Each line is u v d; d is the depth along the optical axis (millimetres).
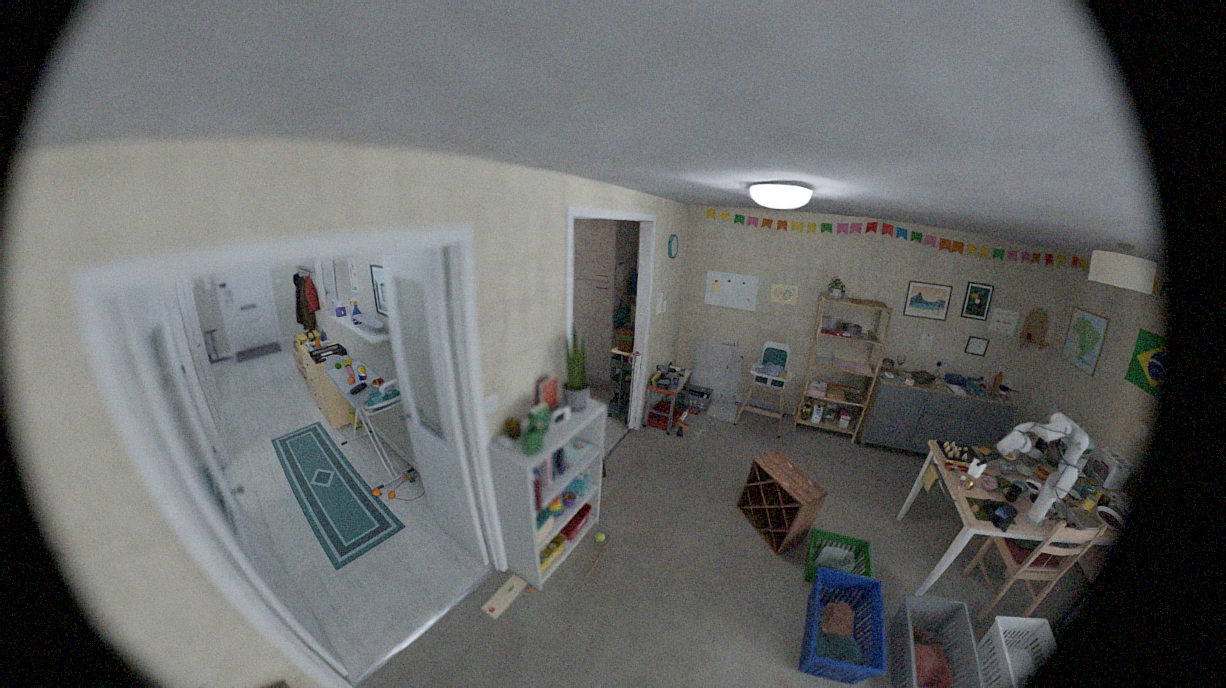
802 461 2587
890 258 2545
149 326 528
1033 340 1634
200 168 477
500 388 1516
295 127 570
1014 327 1798
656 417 3490
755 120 633
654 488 2450
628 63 438
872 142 601
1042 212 639
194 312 2416
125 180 329
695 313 3870
